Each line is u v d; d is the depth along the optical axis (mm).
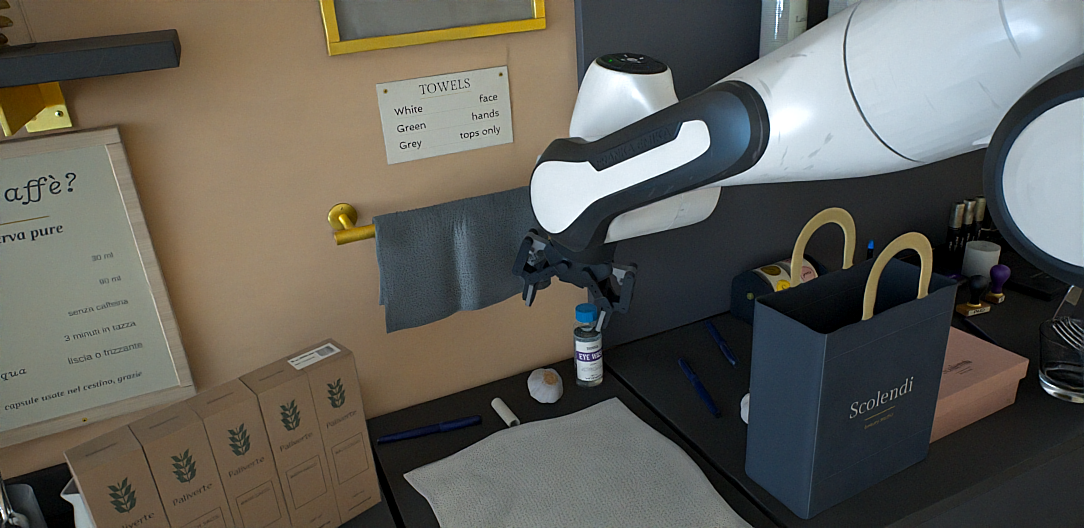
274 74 801
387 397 998
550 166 602
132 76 745
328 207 876
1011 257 1293
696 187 499
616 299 851
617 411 946
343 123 850
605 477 831
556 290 1054
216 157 805
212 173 809
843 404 713
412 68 861
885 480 796
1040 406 896
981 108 366
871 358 710
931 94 375
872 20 398
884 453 779
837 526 740
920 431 799
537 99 941
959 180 1316
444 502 810
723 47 1009
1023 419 875
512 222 885
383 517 803
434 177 919
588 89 677
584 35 917
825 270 1114
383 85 851
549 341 1080
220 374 890
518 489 824
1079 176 270
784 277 1097
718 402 956
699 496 789
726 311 1183
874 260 812
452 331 1005
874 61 393
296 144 836
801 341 690
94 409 825
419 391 1016
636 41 950
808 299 779
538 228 897
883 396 742
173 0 738
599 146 554
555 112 958
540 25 888
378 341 964
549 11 908
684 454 855
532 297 885
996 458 816
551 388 962
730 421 916
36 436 806
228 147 806
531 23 883
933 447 841
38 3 694
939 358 766
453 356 1020
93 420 825
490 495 817
